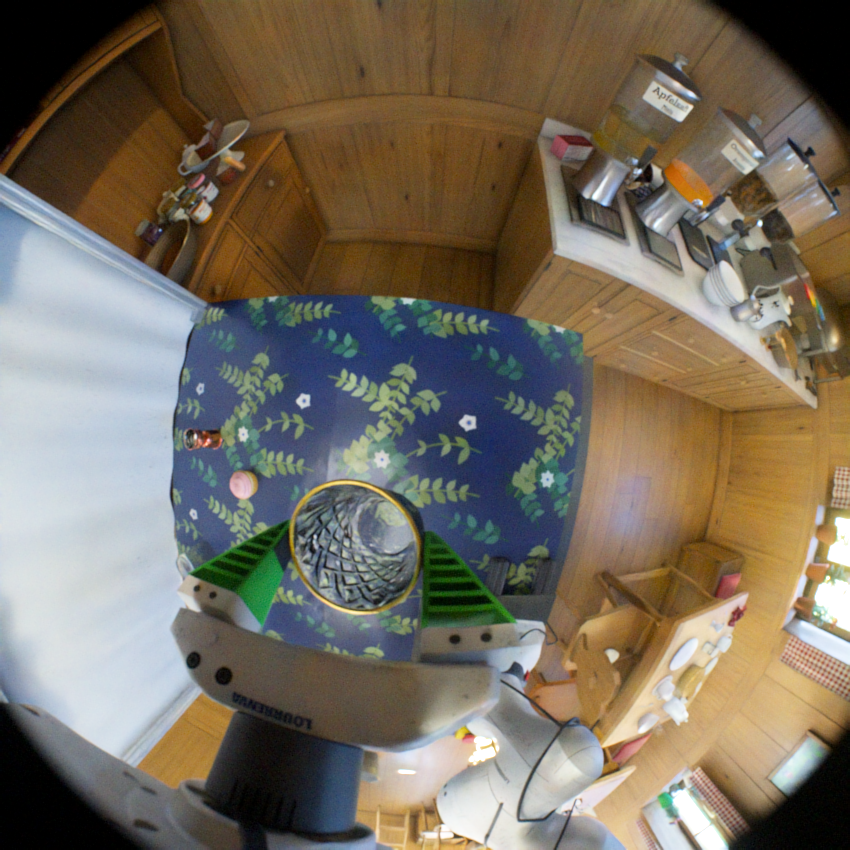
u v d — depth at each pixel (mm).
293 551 143
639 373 1284
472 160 751
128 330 309
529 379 525
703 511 1442
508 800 106
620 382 1440
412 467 515
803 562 507
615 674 576
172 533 488
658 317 695
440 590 118
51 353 145
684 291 536
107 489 287
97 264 183
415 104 490
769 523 849
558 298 816
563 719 1366
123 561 303
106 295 228
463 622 101
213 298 638
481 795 122
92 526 239
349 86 399
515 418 522
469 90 420
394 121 567
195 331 509
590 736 146
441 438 518
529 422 522
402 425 517
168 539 469
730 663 703
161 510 454
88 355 224
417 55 299
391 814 1239
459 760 1329
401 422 517
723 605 662
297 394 513
